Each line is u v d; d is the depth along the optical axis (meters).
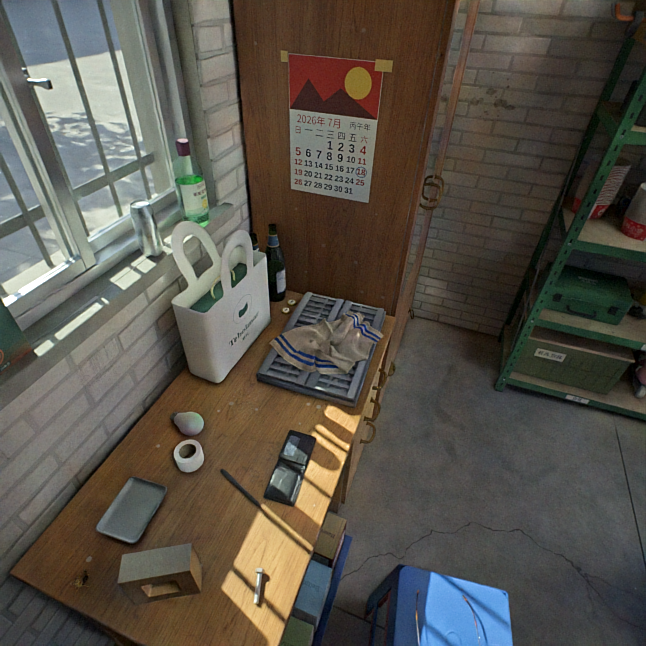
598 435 1.992
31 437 0.828
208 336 1.065
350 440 1.060
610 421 2.057
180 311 1.045
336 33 1.016
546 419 2.055
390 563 1.532
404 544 1.585
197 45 0.998
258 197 1.387
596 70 1.613
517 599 1.455
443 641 0.940
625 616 1.426
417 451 1.896
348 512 1.672
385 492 1.742
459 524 1.649
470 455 1.888
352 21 0.989
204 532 0.877
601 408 2.022
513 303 2.299
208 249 1.163
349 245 1.376
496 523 1.656
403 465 1.840
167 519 0.895
